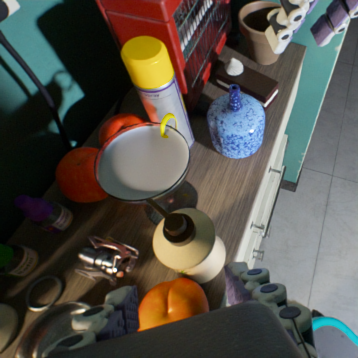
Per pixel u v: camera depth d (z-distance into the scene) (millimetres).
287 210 1357
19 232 412
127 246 399
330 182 1455
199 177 482
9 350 342
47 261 395
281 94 598
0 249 341
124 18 374
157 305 316
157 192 323
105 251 390
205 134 529
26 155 414
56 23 405
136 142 355
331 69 734
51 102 376
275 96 580
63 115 458
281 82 616
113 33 401
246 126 445
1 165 382
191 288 338
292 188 1377
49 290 377
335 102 1748
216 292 393
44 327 349
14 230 428
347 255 1270
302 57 664
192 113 546
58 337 351
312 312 1076
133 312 139
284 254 1249
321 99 832
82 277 389
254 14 609
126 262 382
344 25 278
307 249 1269
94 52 485
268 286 121
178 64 427
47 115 430
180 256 292
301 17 228
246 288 125
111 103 561
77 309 365
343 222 1349
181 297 324
